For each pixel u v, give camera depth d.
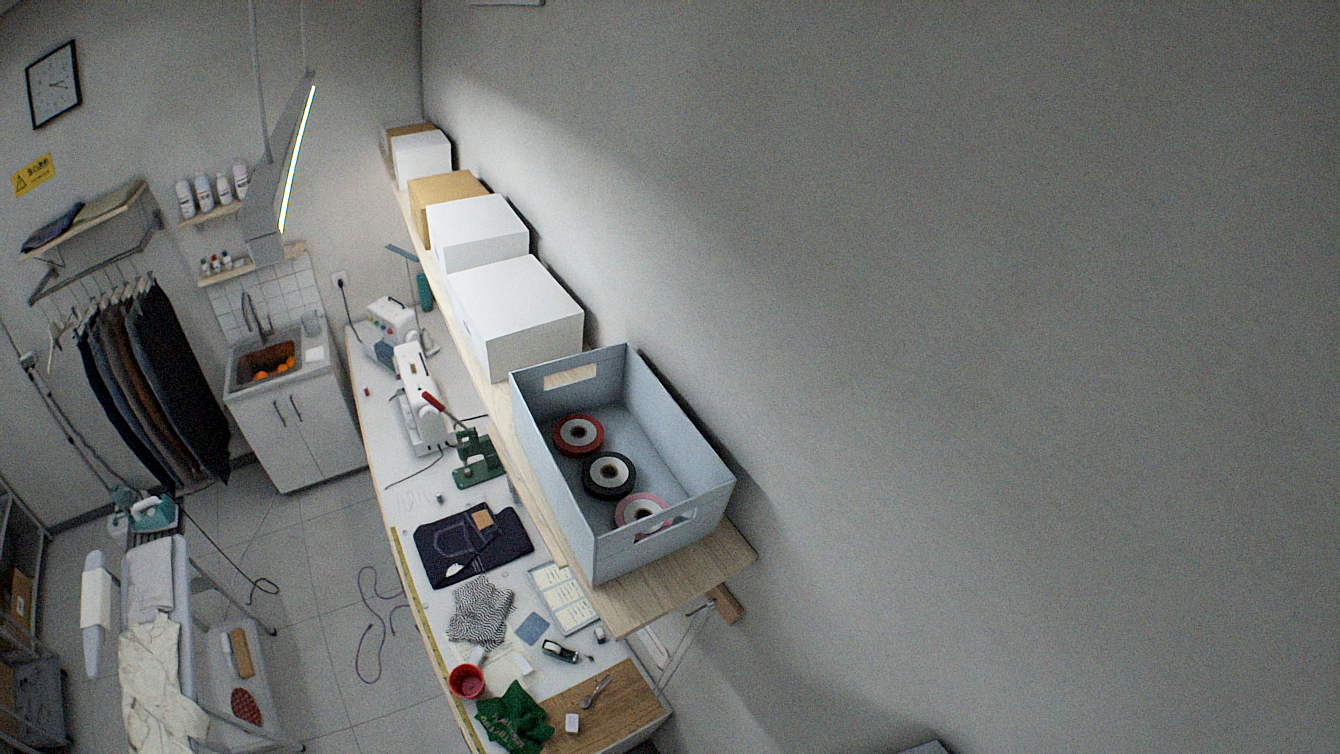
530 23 0.818
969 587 0.387
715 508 0.642
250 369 2.045
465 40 1.199
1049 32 0.206
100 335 1.222
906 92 0.318
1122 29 0.161
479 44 1.101
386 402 2.059
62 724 0.699
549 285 0.948
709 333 0.639
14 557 1.111
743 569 0.731
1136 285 0.216
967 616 0.392
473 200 1.127
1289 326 0.119
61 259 1.100
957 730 0.416
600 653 1.412
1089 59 0.191
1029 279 0.286
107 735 0.914
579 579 0.625
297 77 1.530
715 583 0.645
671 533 0.622
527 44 0.854
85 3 0.595
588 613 1.507
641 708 1.289
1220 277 0.161
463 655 1.328
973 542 0.376
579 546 0.602
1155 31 0.142
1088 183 0.226
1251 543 0.149
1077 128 0.219
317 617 1.907
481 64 1.122
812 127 0.407
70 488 1.547
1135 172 0.195
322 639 1.833
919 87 0.307
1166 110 0.160
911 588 0.451
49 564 1.347
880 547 0.479
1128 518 0.245
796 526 0.594
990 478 0.351
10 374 1.019
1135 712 0.224
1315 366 0.103
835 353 0.470
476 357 0.906
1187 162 0.160
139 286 1.300
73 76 0.737
